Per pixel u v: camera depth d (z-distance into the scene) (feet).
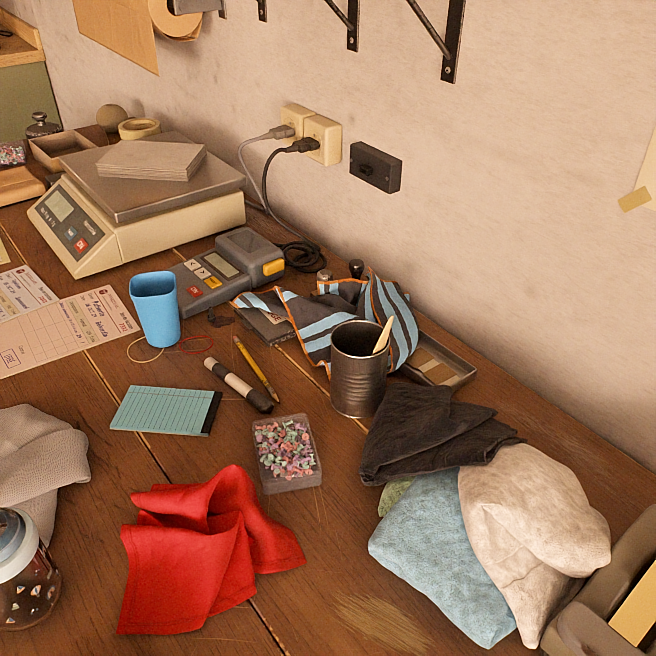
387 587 1.972
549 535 1.840
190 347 2.932
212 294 3.122
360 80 2.972
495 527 1.867
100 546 2.084
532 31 2.143
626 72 1.935
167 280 2.876
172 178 3.580
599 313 2.355
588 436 2.492
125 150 3.749
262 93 3.746
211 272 3.264
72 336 2.987
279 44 3.408
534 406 2.627
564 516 1.916
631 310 2.237
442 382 2.720
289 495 2.255
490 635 1.723
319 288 3.076
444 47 2.403
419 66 2.630
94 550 2.072
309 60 3.241
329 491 2.270
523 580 1.807
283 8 3.256
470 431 2.196
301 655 1.803
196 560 1.927
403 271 3.263
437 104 2.627
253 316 3.042
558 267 2.431
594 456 2.409
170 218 3.506
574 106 2.120
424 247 3.050
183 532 1.967
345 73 3.043
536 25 2.122
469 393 2.689
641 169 2.009
